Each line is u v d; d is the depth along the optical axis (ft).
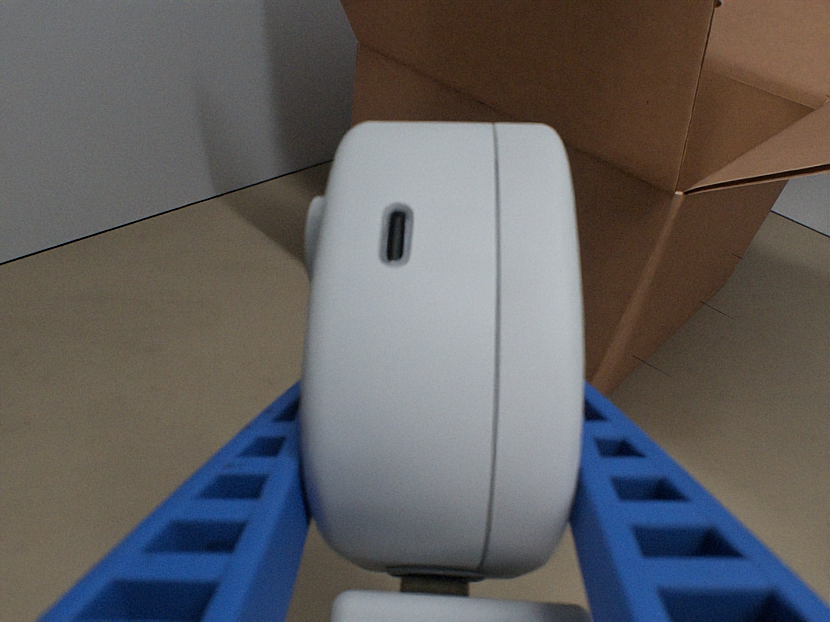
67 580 0.819
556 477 0.224
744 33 1.448
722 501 1.086
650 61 0.658
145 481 0.950
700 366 1.372
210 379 1.129
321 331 0.228
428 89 1.052
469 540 0.247
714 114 1.515
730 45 1.456
